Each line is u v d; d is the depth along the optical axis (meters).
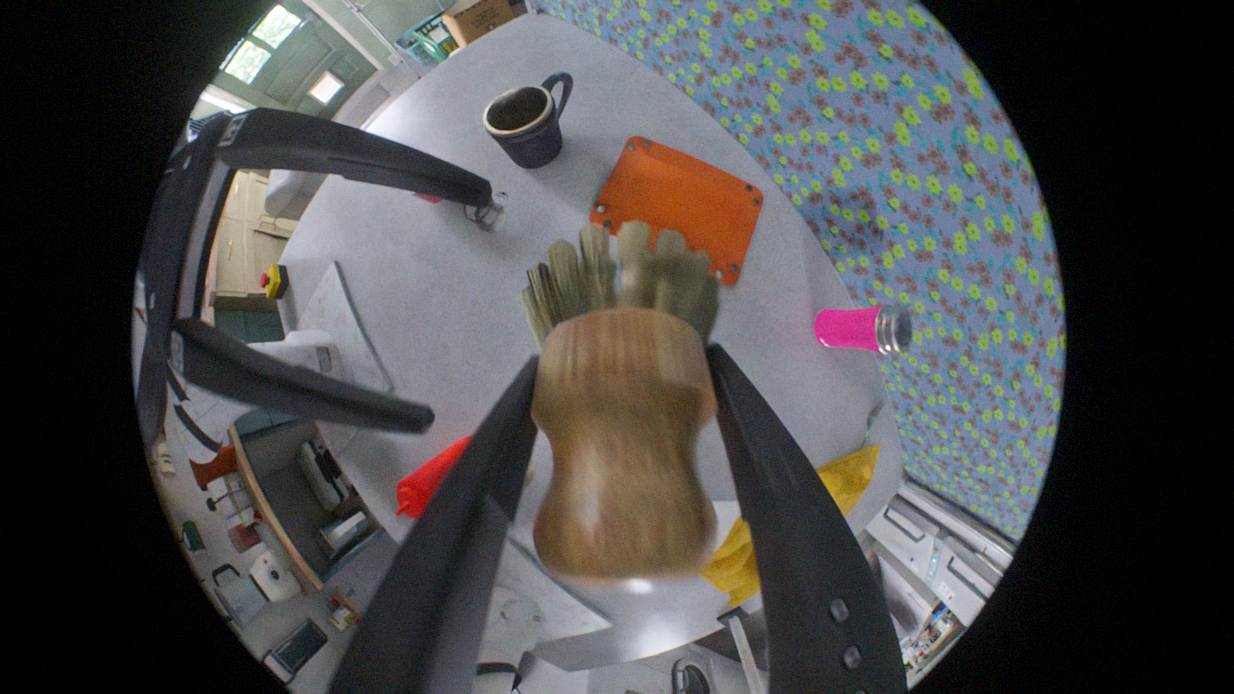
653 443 0.054
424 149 0.390
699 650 1.073
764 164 0.341
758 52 0.181
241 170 0.586
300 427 0.593
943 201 0.106
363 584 0.600
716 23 0.180
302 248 0.427
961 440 0.162
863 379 0.352
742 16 0.145
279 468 0.575
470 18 0.542
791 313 0.360
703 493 0.051
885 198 0.184
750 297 0.364
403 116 0.392
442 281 0.396
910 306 0.226
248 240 0.508
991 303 0.083
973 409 0.135
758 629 1.104
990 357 0.096
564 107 0.338
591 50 0.358
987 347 0.100
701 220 0.357
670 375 0.056
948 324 0.164
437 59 0.937
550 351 0.068
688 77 0.311
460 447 0.357
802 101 0.195
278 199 0.572
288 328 0.440
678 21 0.214
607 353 0.059
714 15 0.169
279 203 0.594
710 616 0.392
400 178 0.055
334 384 0.057
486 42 0.371
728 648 1.128
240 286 0.455
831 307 0.353
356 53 0.800
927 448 0.256
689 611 0.394
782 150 0.288
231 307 0.422
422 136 0.390
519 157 0.339
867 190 0.203
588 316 0.066
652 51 0.309
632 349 0.058
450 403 0.404
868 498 0.356
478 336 0.395
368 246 0.407
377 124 0.398
